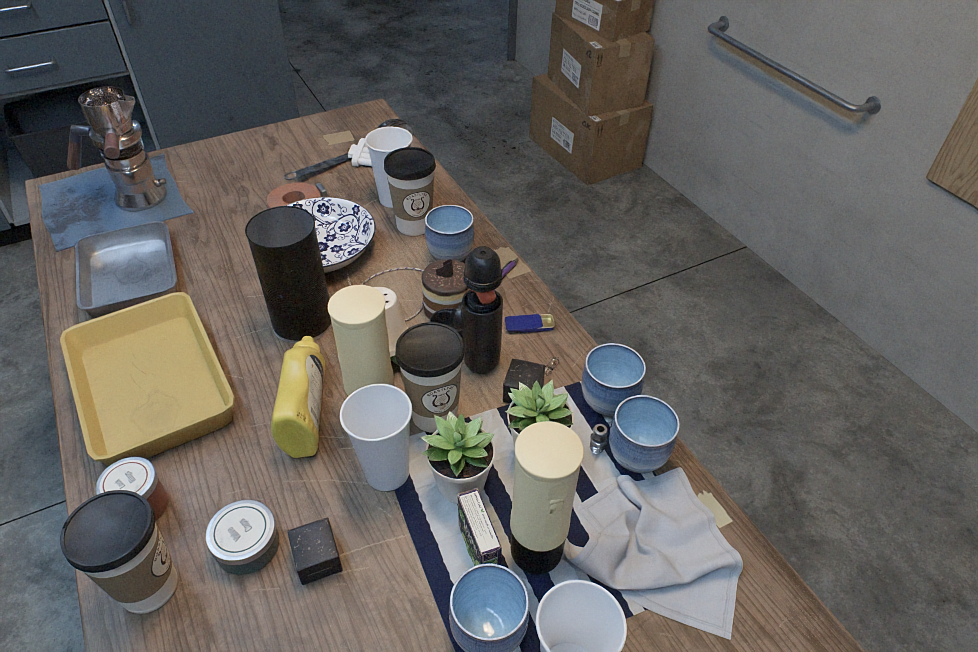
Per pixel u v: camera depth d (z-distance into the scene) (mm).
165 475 984
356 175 1509
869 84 2112
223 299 1235
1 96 2385
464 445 908
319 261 1096
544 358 1145
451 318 1172
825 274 2491
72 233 1359
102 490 892
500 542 915
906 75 2003
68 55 2383
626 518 915
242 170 1519
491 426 1046
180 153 1564
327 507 951
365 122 1666
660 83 2936
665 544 911
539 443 741
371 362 928
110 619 844
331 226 1363
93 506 786
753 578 887
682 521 925
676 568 883
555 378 1115
